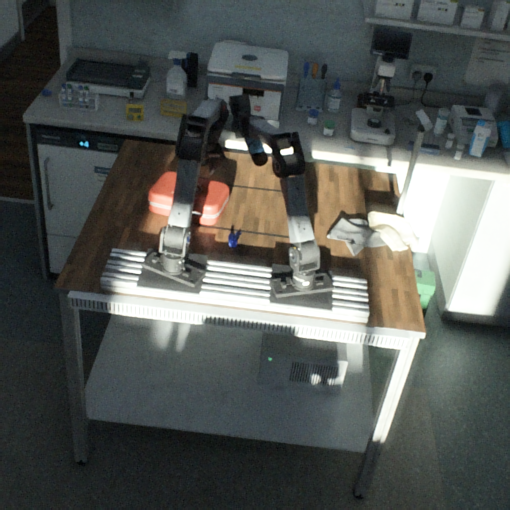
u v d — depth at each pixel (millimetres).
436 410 2979
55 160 2972
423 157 2899
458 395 3062
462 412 2985
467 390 3092
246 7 3153
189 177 1989
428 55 3228
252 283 2088
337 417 2593
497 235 3057
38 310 3223
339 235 2397
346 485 2634
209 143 2250
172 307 2031
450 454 2800
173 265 2039
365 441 2518
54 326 3150
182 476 2593
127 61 3331
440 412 2973
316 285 2086
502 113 3346
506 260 3135
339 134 2990
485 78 3275
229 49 2983
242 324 2040
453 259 3354
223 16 3185
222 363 2754
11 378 2884
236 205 2494
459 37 3167
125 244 2244
